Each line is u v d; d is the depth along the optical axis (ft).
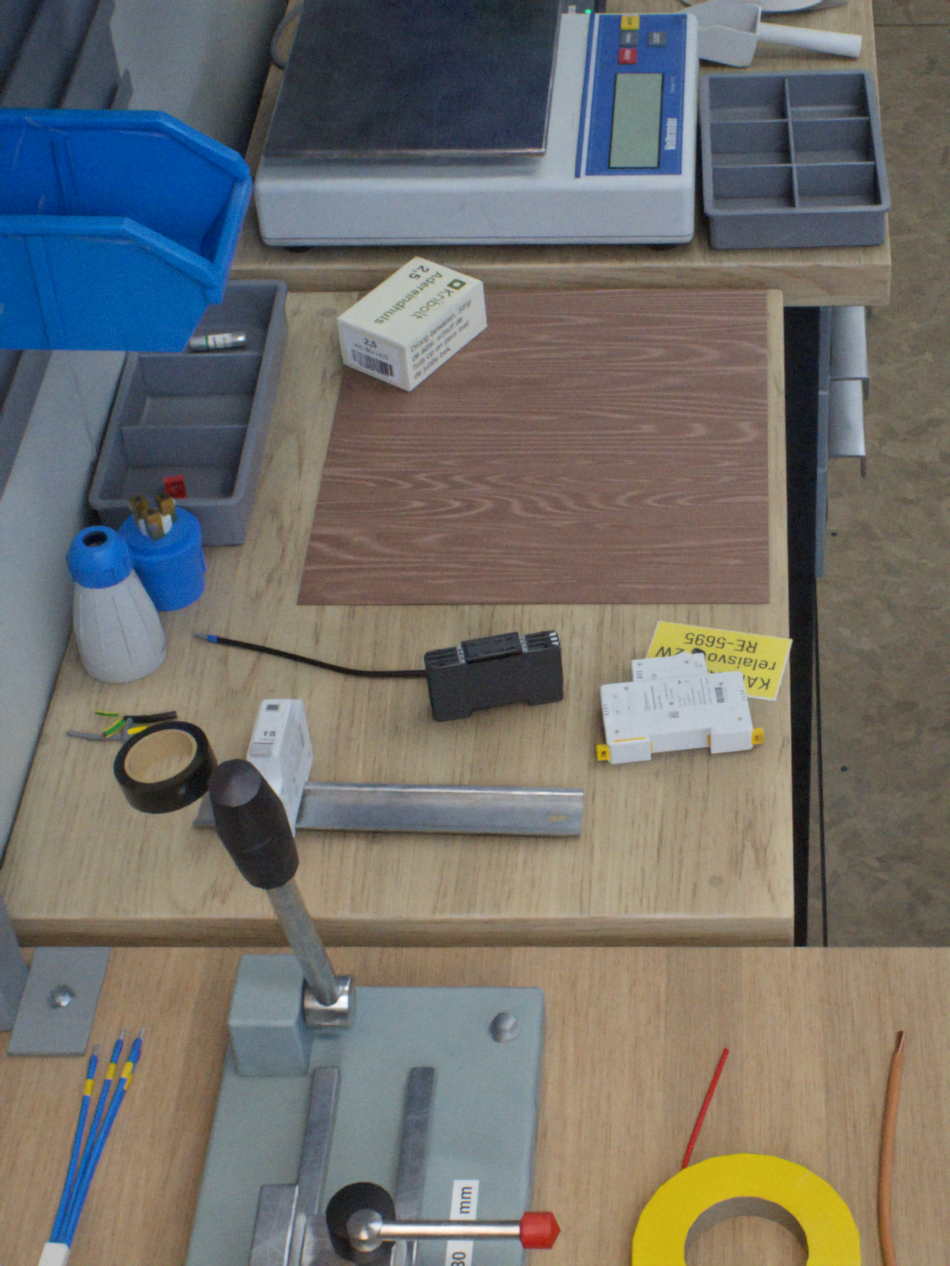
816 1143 3.926
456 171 5.665
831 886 8.172
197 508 4.928
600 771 4.538
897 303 10.603
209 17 6.158
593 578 4.927
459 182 5.638
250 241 5.838
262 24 6.823
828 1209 3.770
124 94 5.124
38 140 3.889
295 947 3.641
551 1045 4.078
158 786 4.420
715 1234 3.805
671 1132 3.946
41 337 3.789
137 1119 3.982
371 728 4.630
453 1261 3.664
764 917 4.281
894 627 9.095
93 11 4.997
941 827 8.358
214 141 3.899
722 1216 3.817
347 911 4.299
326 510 5.097
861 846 8.300
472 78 5.832
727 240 5.756
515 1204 3.737
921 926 8.038
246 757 4.270
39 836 4.442
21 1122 3.981
